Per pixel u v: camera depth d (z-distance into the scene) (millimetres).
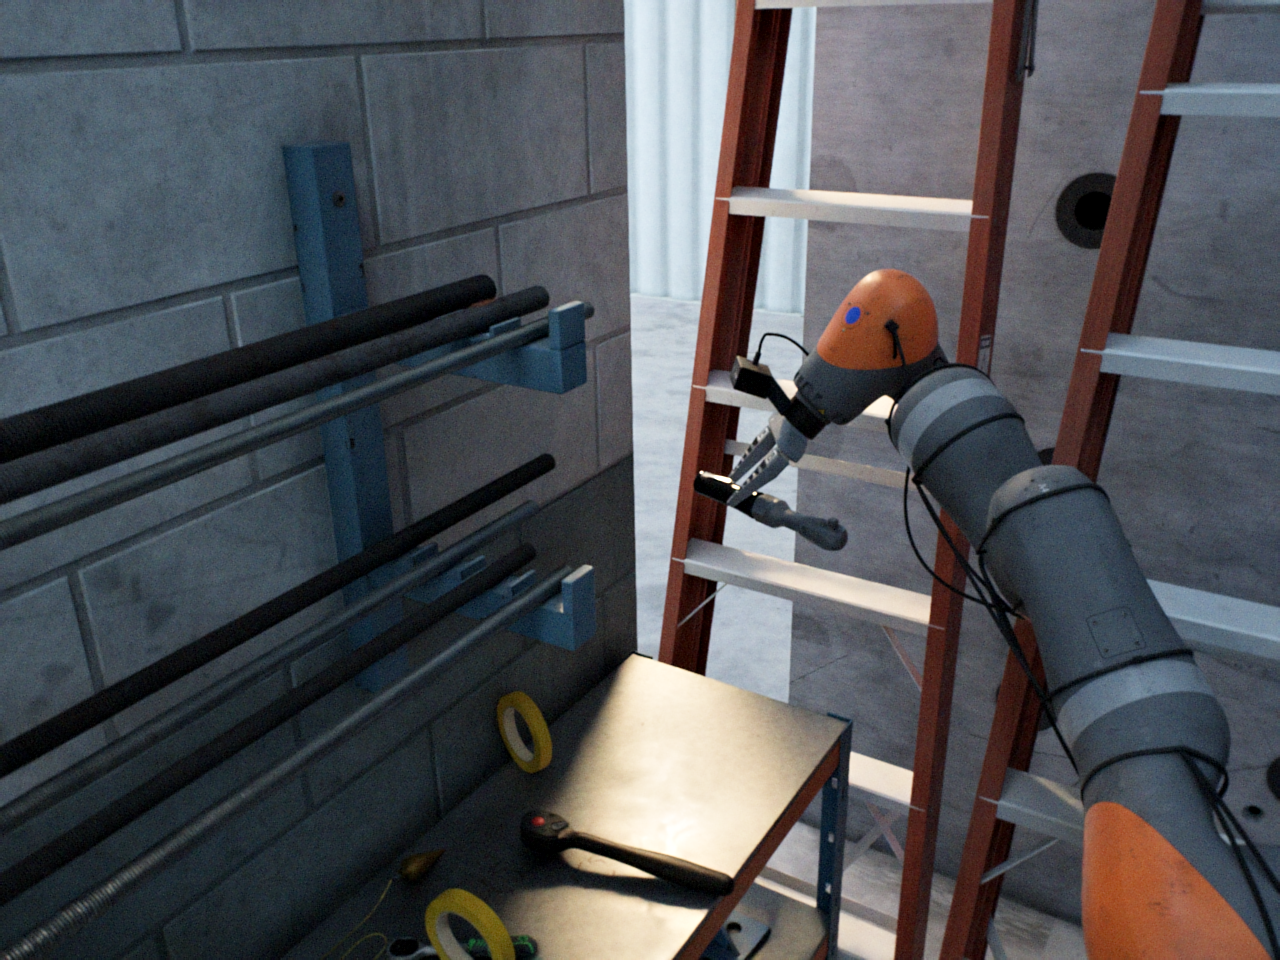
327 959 1208
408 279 1222
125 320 944
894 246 2106
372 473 1171
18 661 917
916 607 1775
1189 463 1951
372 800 1337
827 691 2539
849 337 1401
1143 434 1976
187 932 1128
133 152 919
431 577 1122
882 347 1385
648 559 4029
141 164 927
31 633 922
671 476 4754
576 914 1261
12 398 871
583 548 1641
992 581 2228
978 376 1285
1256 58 1702
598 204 1507
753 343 6656
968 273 1614
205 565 1061
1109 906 875
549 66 1362
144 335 959
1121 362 1305
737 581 1910
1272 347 1821
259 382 815
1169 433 1952
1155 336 1912
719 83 7042
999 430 1228
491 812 1427
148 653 1024
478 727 1498
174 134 948
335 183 1054
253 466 1091
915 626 1751
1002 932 2362
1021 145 1925
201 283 998
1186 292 1863
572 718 1615
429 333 951
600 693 1673
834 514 2373
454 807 1485
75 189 883
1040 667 1493
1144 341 1334
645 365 6283
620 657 1802
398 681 919
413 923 1254
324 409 785
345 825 1304
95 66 881
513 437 1442
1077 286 1953
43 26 838
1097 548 1041
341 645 1241
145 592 1009
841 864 1682
